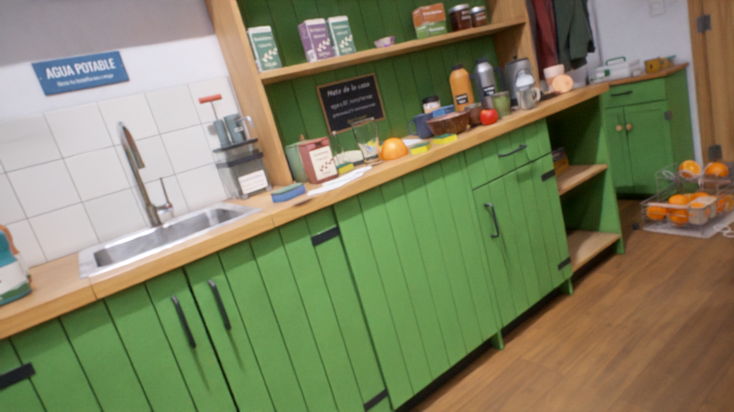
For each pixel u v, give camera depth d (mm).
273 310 1252
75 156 1448
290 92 1846
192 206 1654
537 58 2763
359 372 1419
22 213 1380
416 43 1922
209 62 1677
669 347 1599
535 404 1506
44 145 1403
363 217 1407
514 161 1801
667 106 2637
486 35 2480
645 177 2870
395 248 1480
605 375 1549
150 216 1498
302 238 1288
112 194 1510
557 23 2784
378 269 1447
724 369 1442
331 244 1342
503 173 1764
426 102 2116
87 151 1466
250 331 1213
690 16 2646
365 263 1415
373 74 2062
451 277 1630
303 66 1632
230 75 1703
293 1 1837
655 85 2647
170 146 1604
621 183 3009
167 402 1103
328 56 1778
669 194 2840
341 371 1381
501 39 2475
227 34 1587
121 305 1038
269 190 1632
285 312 1268
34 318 932
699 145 2845
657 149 2756
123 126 1319
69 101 1443
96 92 1482
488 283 1744
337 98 1961
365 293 1420
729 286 1847
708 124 2758
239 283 1190
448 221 1610
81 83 1453
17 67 1368
